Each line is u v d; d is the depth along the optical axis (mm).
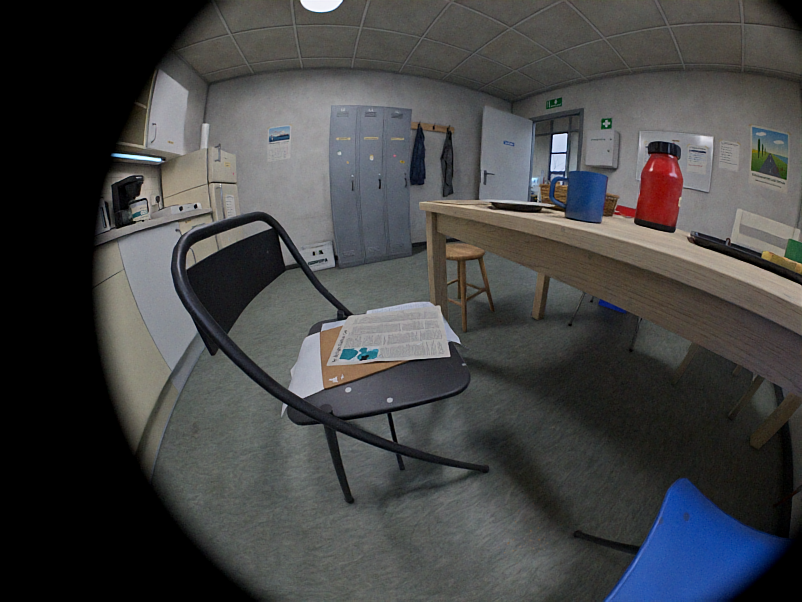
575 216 391
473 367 1012
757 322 142
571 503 432
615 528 326
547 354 1119
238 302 230
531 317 1465
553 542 322
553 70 1902
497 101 2908
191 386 400
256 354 797
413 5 828
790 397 290
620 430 664
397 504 404
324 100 1581
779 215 863
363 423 649
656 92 1438
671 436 584
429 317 583
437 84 2285
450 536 340
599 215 381
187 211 563
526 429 707
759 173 927
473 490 484
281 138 1461
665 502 138
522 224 385
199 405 359
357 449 545
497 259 2645
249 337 896
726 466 368
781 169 728
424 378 388
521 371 1000
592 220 381
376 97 1935
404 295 1658
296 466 402
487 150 2660
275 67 962
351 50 1235
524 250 451
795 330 86
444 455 591
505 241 493
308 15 548
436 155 2741
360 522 319
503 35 1321
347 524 299
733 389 703
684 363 800
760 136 790
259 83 965
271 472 336
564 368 1018
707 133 1213
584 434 670
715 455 433
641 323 1403
